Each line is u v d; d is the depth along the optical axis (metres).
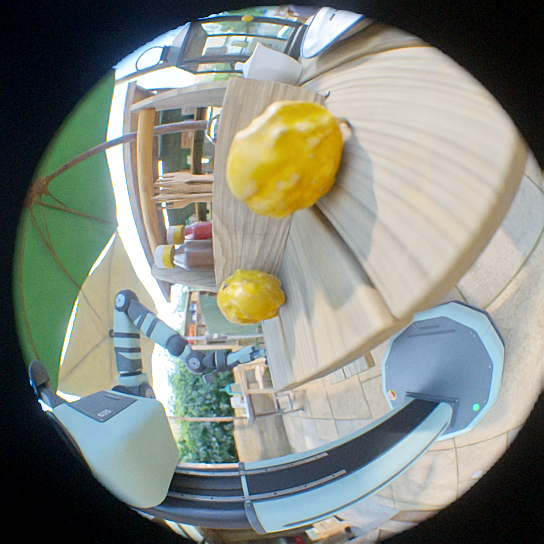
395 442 0.223
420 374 0.410
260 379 1.653
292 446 2.469
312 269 0.131
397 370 0.512
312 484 0.157
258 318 0.164
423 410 0.299
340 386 1.244
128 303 0.348
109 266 1.310
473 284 0.389
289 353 0.188
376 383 0.873
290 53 0.098
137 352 0.341
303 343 0.149
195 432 3.495
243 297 0.150
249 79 0.062
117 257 1.449
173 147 1.958
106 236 0.935
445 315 0.358
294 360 0.172
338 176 0.090
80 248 0.623
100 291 1.121
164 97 0.059
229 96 0.071
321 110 0.055
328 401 1.400
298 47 0.085
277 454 2.419
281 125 0.053
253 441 2.552
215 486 0.137
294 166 0.066
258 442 2.558
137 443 0.093
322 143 0.062
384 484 0.127
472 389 0.208
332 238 0.108
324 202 0.109
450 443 0.262
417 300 0.051
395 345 0.542
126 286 1.720
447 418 0.222
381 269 0.067
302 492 0.138
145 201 0.147
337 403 1.254
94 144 0.379
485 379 0.178
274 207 0.080
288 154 0.061
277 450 2.494
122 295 0.339
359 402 0.992
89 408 0.081
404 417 0.311
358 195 0.076
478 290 0.366
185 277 0.226
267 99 0.080
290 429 2.572
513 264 0.205
